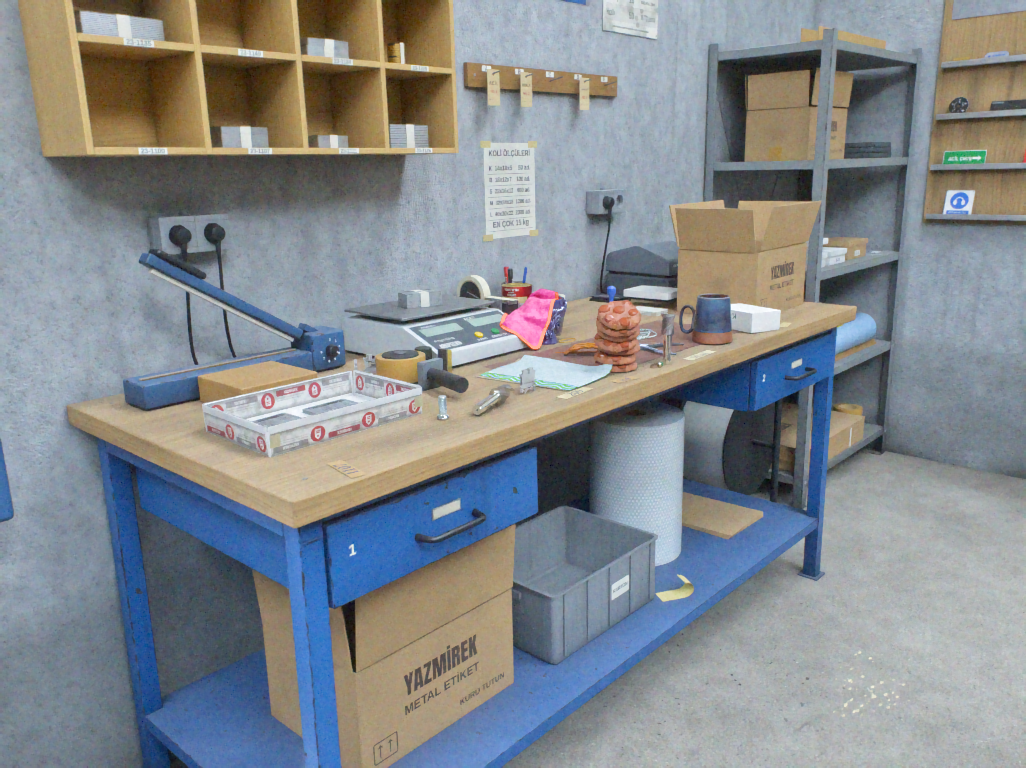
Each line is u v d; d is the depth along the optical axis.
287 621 1.591
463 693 1.696
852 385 3.819
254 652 2.008
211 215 1.711
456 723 1.687
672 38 2.886
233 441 1.358
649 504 2.270
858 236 3.674
